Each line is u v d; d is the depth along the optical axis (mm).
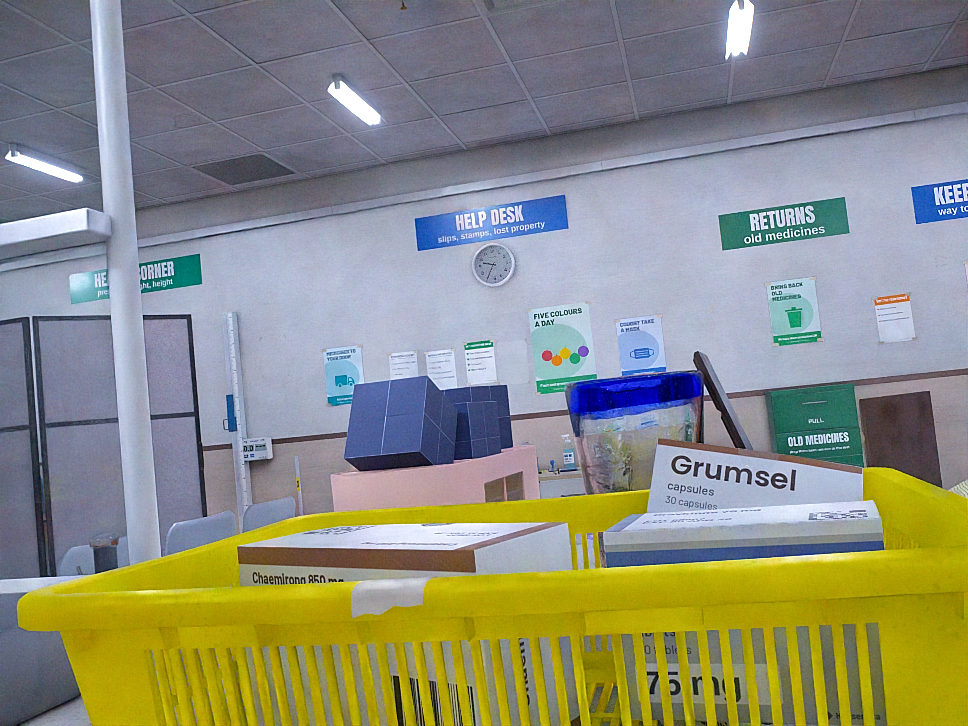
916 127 5474
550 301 6002
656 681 294
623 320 5873
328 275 6409
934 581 209
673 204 5825
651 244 5850
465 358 6133
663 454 397
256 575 362
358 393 612
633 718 297
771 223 5667
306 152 5886
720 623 232
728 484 385
